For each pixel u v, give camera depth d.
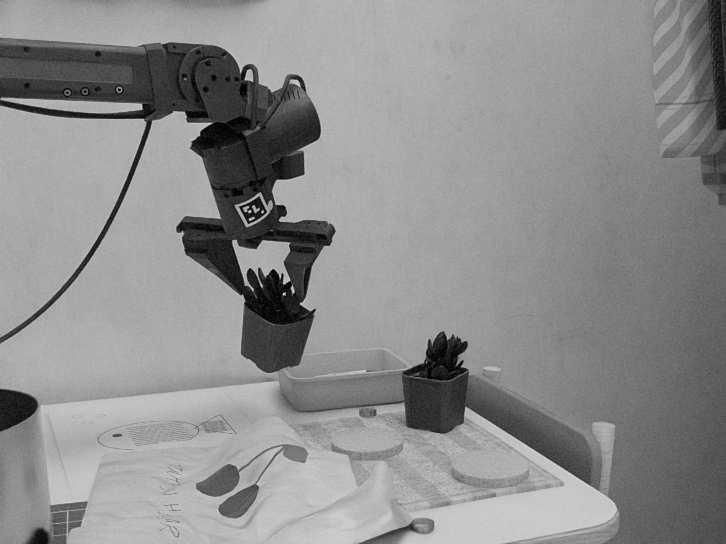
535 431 1.056
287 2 1.217
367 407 1.117
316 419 1.110
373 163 1.291
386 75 1.278
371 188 1.296
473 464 0.921
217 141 0.888
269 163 0.905
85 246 1.178
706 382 1.548
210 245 0.978
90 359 1.201
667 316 1.500
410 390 1.049
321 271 1.289
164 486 0.896
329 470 0.853
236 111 0.870
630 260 1.459
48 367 1.184
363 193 1.293
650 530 1.555
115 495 0.861
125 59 0.826
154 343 1.226
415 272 1.337
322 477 0.842
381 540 0.790
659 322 1.496
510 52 1.336
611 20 1.384
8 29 1.109
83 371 1.200
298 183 1.259
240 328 1.262
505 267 1.386
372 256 1.311
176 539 0.765
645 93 1.423
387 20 1.267
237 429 1.073
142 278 1.208
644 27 1.405
